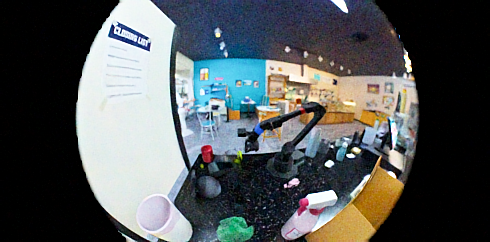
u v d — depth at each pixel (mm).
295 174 477
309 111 411
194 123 3734
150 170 262
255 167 569
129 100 190
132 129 205
